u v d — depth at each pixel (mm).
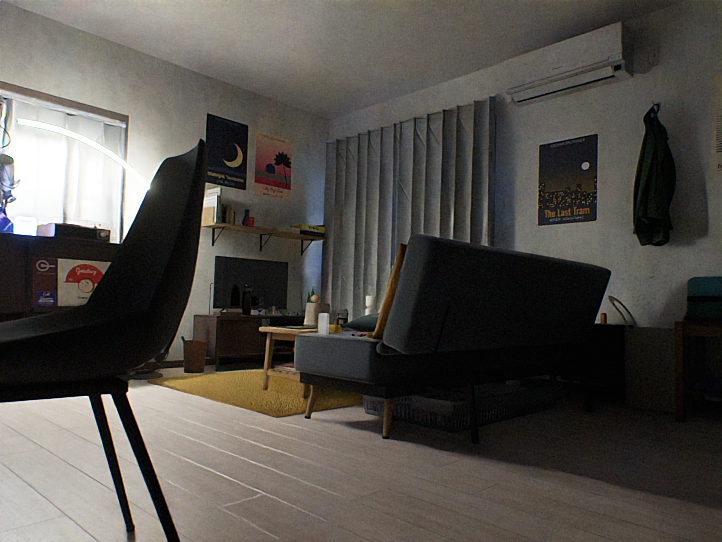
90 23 3796
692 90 3281
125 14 3656
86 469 1740
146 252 1222
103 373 940
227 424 2396
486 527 1361
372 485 1643
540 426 2543
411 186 4601
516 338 2638
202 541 1240
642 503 1578
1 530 1290
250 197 4855
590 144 3675
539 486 1687
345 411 2748
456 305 2204
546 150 3889
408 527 1344
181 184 1151
